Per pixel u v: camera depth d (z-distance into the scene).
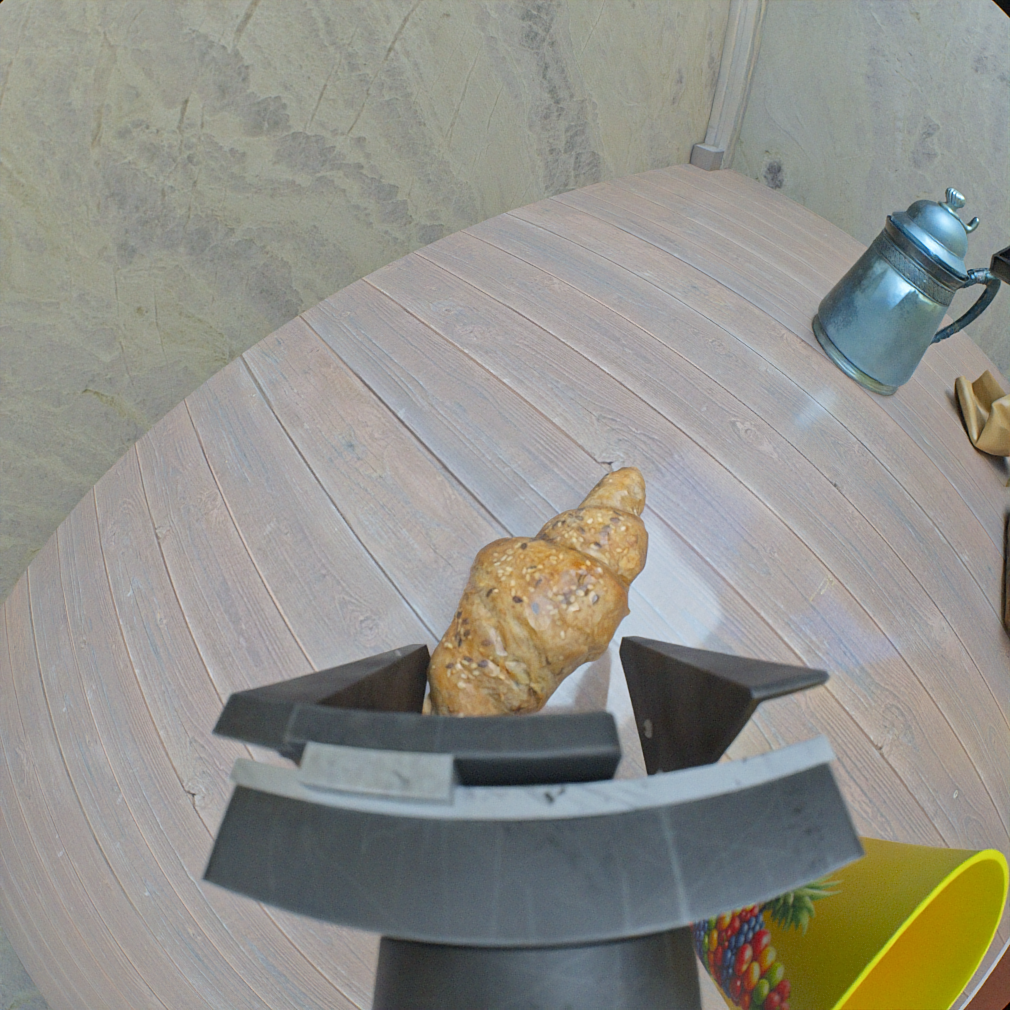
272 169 0.183
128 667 0.170
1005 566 0.159
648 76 0.271
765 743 0.146
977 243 0.195
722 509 0.197
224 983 0.086
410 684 0.127
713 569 0.184
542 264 0.295
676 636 0.172
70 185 0.092
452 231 0.323
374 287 0.293
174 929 0.100
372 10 0.120
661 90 0.296
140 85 0.078
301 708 0.057
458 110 0.225
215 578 0.194
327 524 0.204
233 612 0.185
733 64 0.276
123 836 0.123
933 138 0.152
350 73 0.156
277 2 0.084
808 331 0.260
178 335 0.220
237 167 0.165
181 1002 0.068
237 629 0.181
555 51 0.209
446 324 0.266
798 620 0.169
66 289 0.133
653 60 0.253
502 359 0.248
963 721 0.123
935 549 0.175
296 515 0.208
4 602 0.187
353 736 0.053
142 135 0.105
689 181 0.395
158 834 0.128
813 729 0.145
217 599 0.188
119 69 0.060
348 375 0.250
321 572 0.193
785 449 0.212
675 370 0.239
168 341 0.217
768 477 0.204
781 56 0.227
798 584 0.177
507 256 0.302
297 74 0.137
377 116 0.195
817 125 0.278
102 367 0.186
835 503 0.195
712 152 0.393
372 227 0.270
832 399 0.228
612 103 0.288
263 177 0.183
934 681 0.140
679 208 0.351
